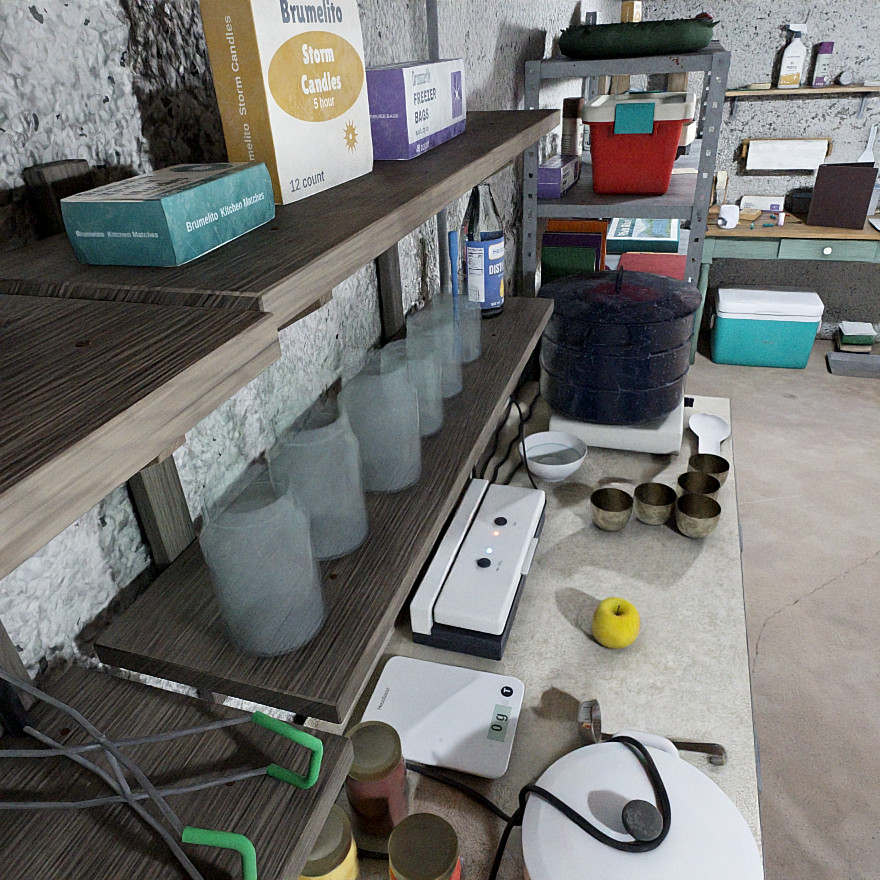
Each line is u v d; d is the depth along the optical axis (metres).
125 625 0.549
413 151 0.664
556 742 0.968
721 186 3.850
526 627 1.159
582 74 1.630
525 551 1.198
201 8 0.449
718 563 1.270
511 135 0.778
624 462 1.581
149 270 0.369
